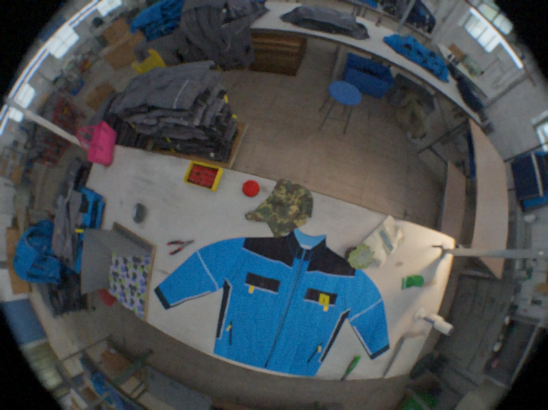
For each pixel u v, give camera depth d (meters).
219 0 0.730
